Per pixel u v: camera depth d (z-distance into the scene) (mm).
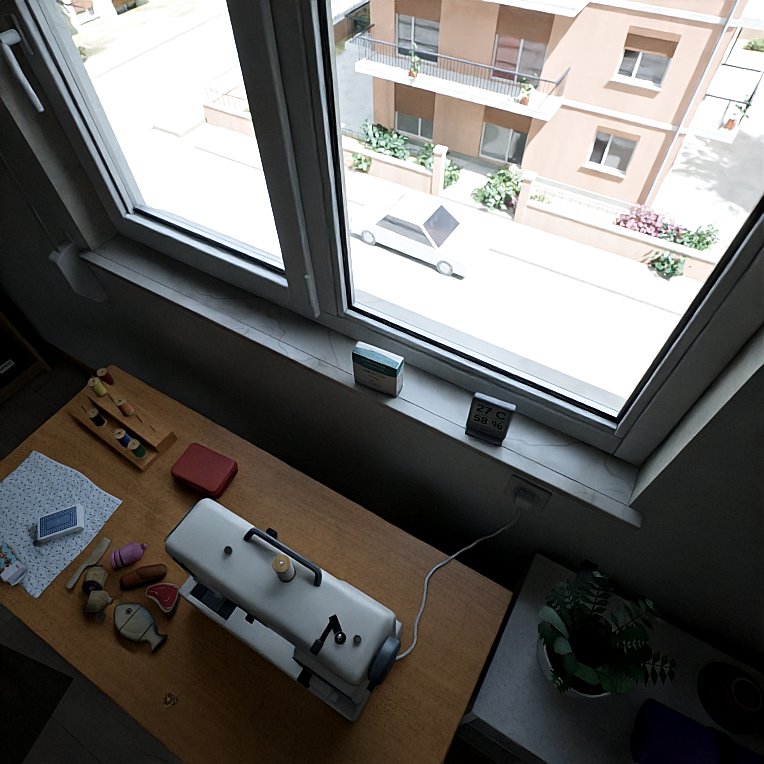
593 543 1062
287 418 1472
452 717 924
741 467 703
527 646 1061
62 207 1255
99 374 1345
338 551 1106
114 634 1017
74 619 1035
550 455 967
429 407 1037
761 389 601
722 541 837
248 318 1195
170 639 1009
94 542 1129
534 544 1212
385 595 1050
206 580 800
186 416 1321
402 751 895
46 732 1538
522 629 1080
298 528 1138
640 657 847
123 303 1506
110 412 1283
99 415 1264
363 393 1061
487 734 1218
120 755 1500
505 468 1034
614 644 906
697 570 934
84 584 1042
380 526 1137
